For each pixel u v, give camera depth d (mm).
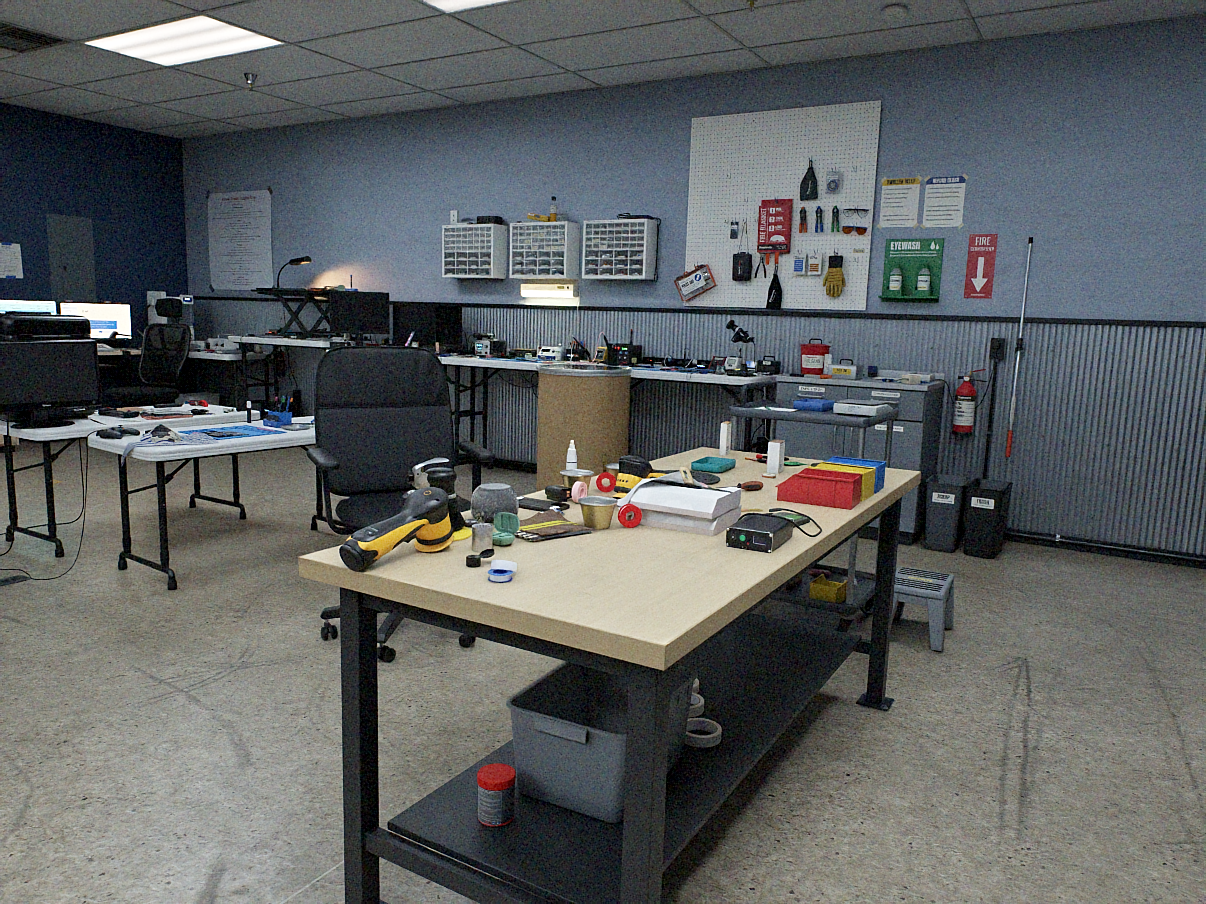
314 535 4693
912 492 4765
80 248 7750
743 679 2455
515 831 1702
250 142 7965
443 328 6721
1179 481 4592
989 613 3759
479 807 1724
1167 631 3603
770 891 1884
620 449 5202
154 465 6551
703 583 1527
